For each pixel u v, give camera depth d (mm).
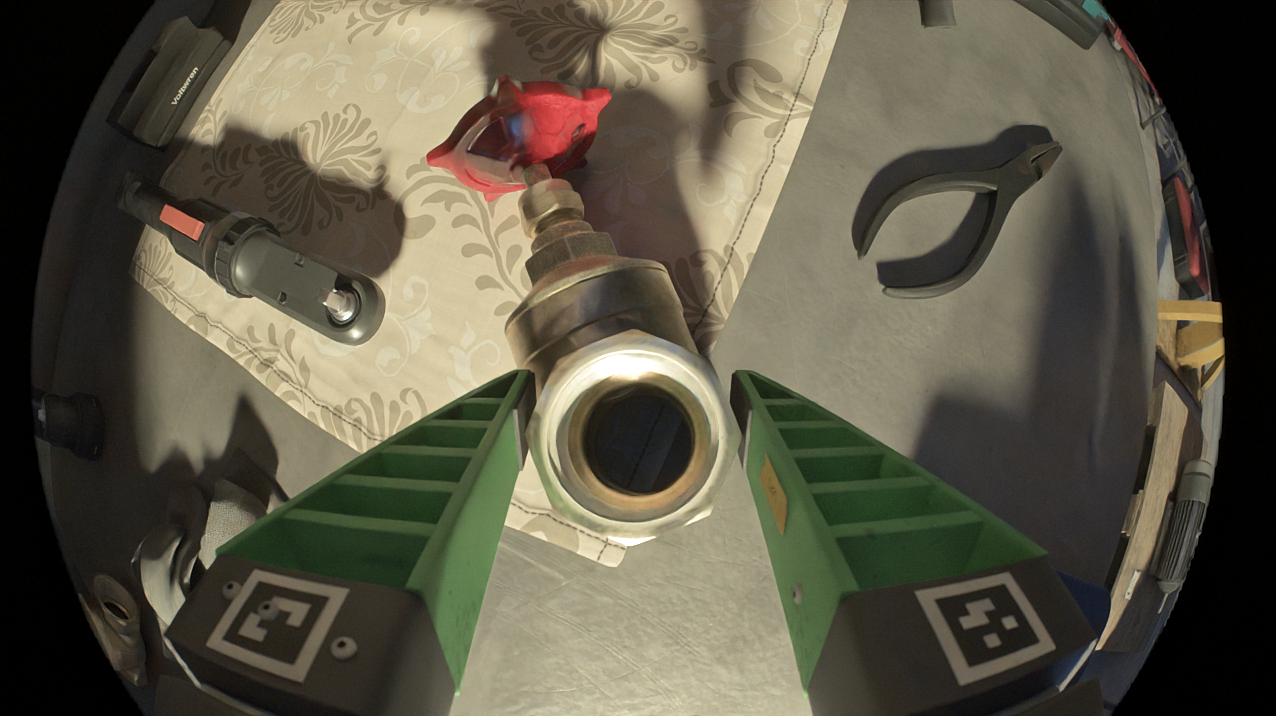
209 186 241
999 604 59
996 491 196
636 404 210
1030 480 195
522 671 198
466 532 90
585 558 204
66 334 244
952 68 225
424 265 223
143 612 209
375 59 244
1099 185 212
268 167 239
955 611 60
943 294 205
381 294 200
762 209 218
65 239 290
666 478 206
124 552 215
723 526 202
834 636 67
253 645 52
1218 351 650
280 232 230
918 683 50
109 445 226
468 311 219
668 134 225
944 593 63
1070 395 199
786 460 103
